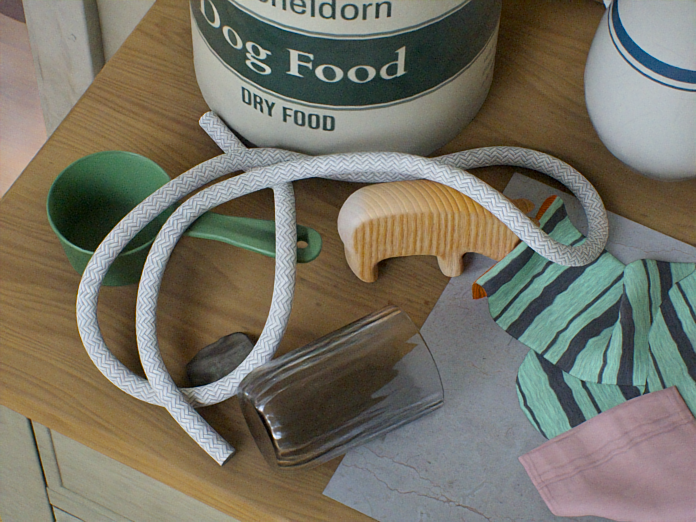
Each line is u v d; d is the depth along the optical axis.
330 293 1.152
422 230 1.120
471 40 1.146
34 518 1.327
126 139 1.213
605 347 1.114
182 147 1.210
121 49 1.254
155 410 1.105
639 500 1.064
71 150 1.208
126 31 1.650
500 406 1.109
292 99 1.148
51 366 1.120
